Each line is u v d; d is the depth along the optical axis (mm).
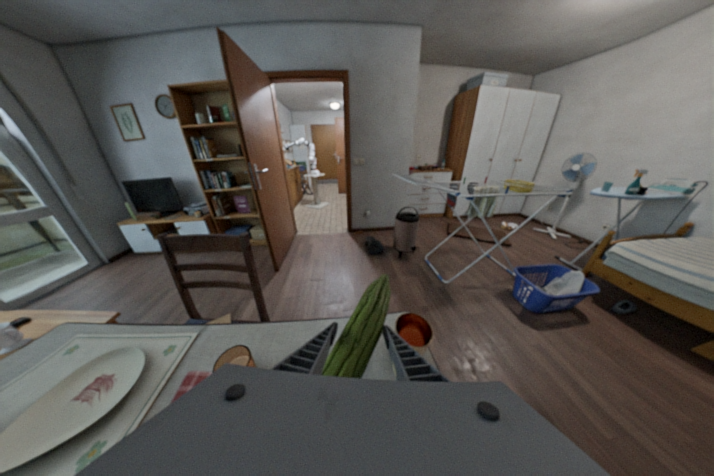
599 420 640
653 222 1491
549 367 881
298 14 1469
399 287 1563
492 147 2512
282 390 54
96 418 247
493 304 1336
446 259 1934
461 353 1013
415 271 1762
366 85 1858
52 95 1417
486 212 1473
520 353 976
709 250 967
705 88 1201
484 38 1781
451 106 2740
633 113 1568
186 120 1688
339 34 1638
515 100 2241
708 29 1196
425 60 2372
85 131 1690
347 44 1681
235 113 1163
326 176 6379
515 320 1188
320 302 1426
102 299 1385
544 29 1514
